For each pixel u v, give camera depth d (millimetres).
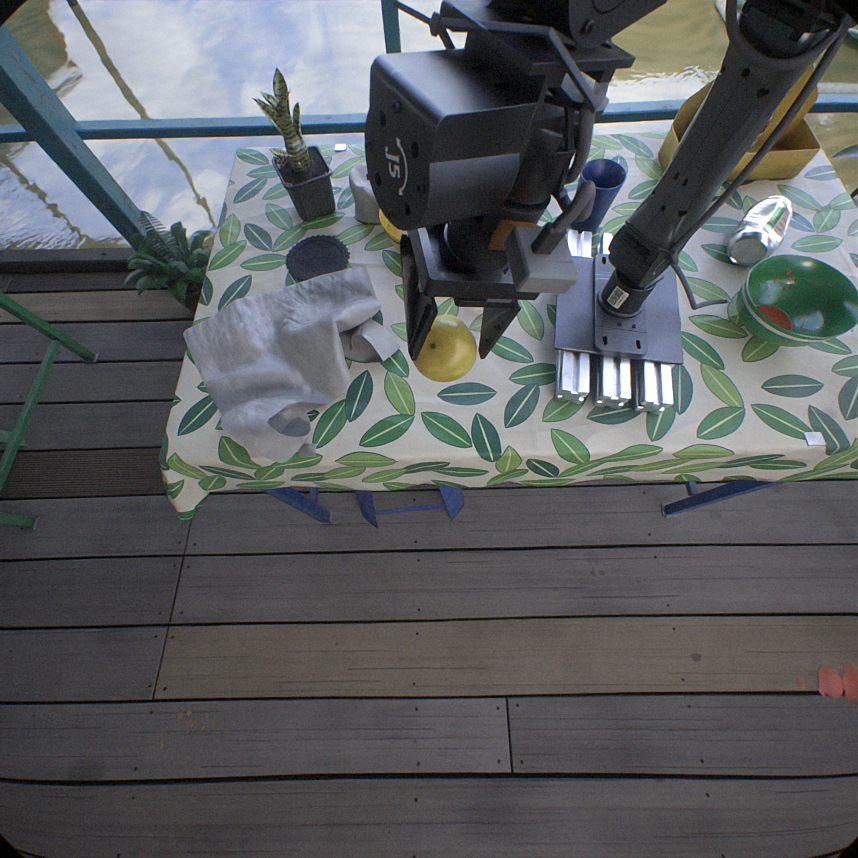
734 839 965
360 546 1244
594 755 1030
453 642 1138
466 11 184
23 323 1614
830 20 276
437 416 596
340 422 596
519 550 1230
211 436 593
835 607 1148
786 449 567
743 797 994
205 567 1232
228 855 976
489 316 371
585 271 635
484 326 382
